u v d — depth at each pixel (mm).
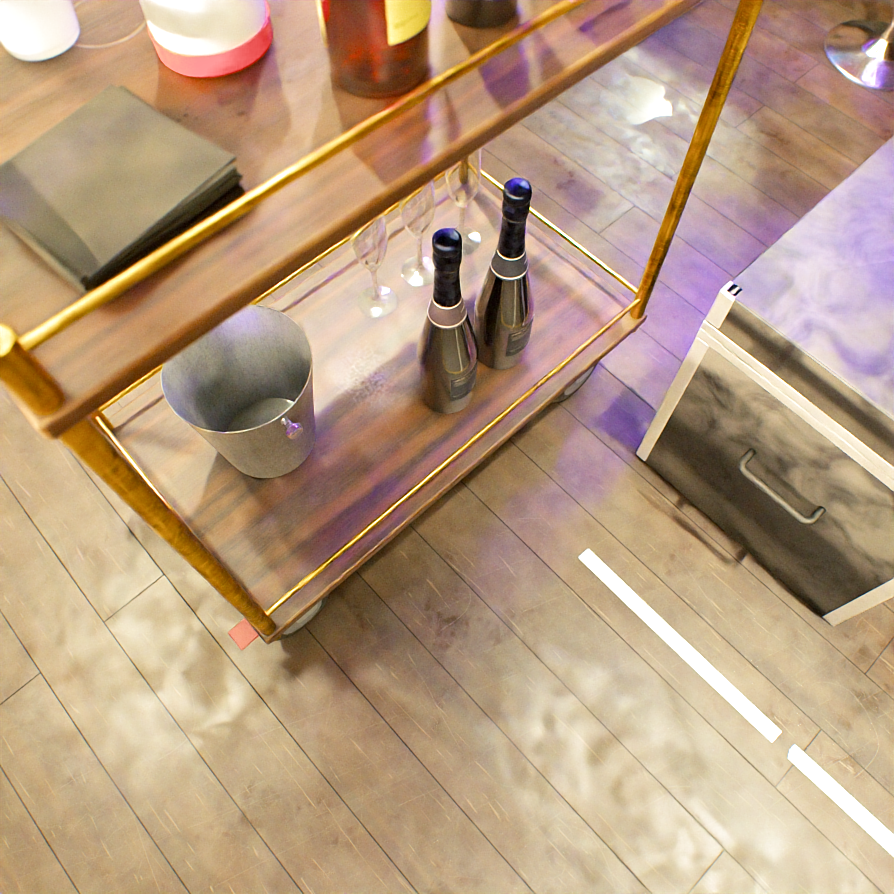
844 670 1142
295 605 1000
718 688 1131
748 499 1131
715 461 1134
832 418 887
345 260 1260
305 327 1199
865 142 1653
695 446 1150
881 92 1729
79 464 1301
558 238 1524
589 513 1259
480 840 1041
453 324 954
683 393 1087
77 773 1079
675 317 1437
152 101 552
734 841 1038
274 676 1142
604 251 1509
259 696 1129
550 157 1627
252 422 1120
